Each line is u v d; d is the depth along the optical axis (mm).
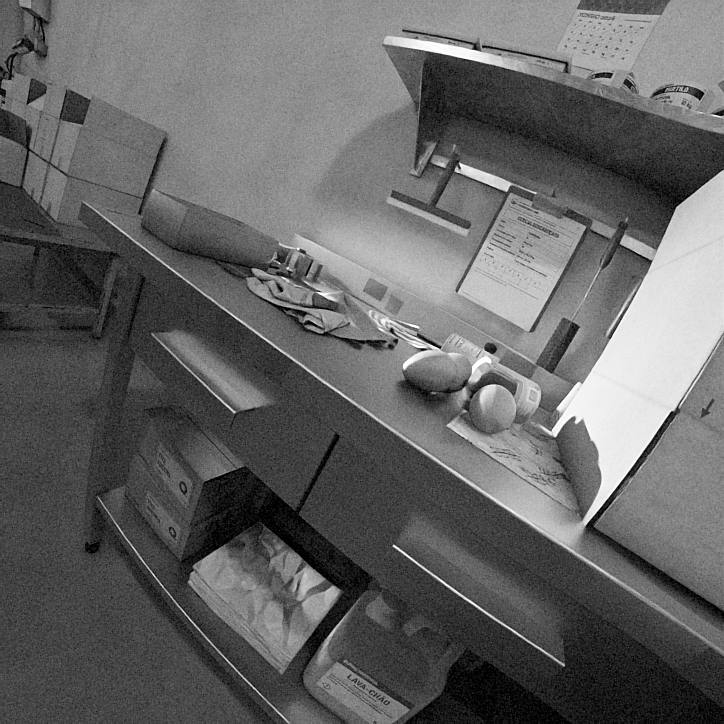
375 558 363
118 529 613
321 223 1130
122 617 629
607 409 425
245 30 1256
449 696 533
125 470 1002
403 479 303
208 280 474
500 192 881
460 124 911
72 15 2028
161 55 1534
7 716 448
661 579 264
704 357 252
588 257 797
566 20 752
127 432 1149
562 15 754
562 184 809
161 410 663
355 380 386
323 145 1111
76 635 555
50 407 1034
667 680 238
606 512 290
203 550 675
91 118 1171
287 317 492
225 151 1317
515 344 892
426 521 335
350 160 1070
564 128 701
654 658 242
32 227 1092
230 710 570
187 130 1427
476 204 912
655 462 269
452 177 934
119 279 1712
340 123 1078
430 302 987
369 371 441
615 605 226
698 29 640
